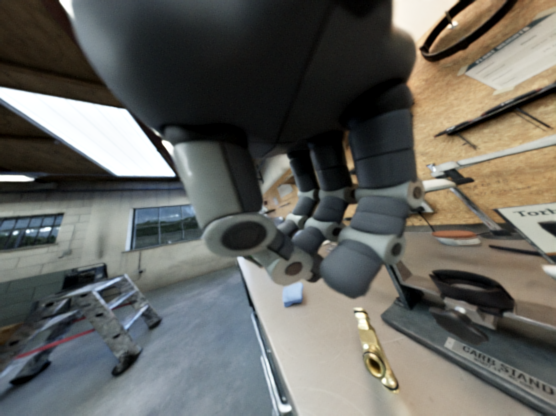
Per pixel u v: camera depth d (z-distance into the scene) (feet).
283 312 0.794
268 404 1.782
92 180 8.204
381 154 0.179
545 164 1.192
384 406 0.358
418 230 2.100
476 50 1.387
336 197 0.278
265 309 0.850
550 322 0.363
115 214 7.886
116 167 7.910
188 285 6.685
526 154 1.256
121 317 4.687
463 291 0.459
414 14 1.788
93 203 7.754
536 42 1.138
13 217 6.607
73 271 5.836
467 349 0.428
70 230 6.884
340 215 0.264
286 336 0.626
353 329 0.603
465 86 1.480
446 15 1.396
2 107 4.259
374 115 0.168
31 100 4.364
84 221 7.245
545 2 1.087
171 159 7.008
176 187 9.876
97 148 6.458
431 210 1.823
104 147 6.541
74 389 2.428
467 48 1.415
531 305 0.421
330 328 0.629
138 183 9.173
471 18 1.380
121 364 2.618
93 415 1.990
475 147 1.435
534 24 1.133
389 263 0.168
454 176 1.001
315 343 0.568
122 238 7.484
